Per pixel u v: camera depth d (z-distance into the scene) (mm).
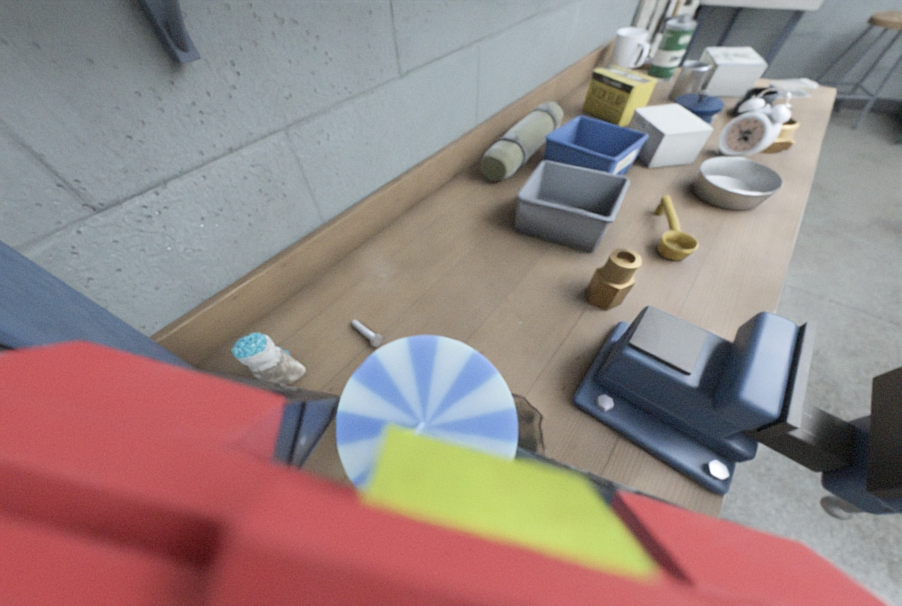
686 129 617
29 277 234
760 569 52
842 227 1783
